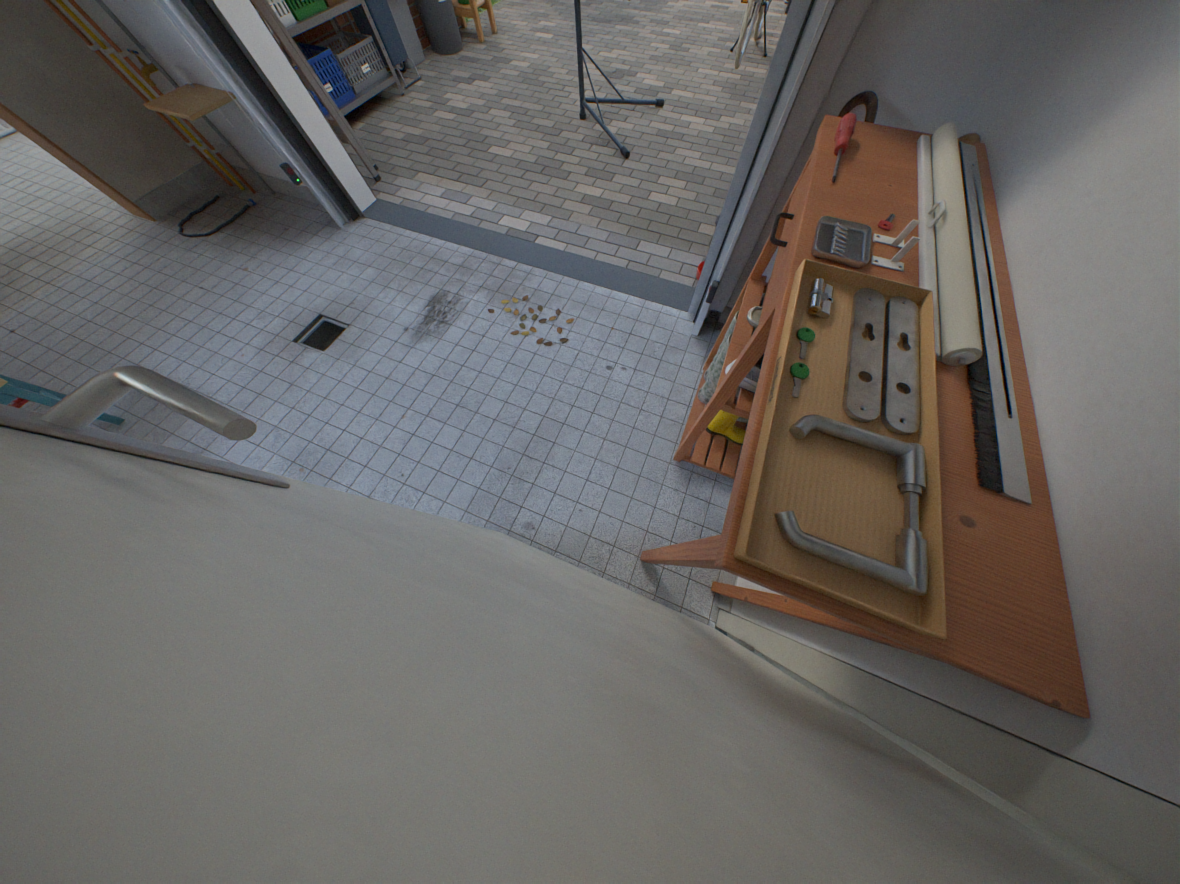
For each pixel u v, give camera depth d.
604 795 0.093
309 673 0.090
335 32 2.379
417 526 0.443
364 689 0.093
